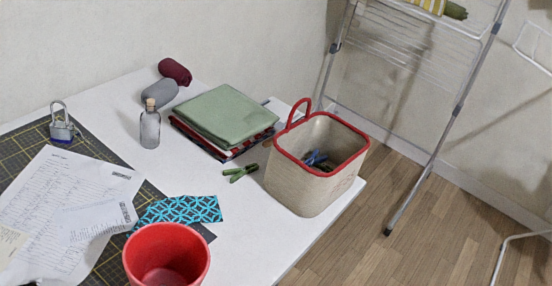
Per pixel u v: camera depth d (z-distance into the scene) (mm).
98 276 560
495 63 1783
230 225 685
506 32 1699
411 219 1873
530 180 1871
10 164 690
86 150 758
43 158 718
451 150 2089
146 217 648
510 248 1815
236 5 1237
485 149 1968
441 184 2118
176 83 921
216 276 602
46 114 821
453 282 1611
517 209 1955
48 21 768
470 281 1626
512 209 1973
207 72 1291
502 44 1730
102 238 612
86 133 795
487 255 1759
